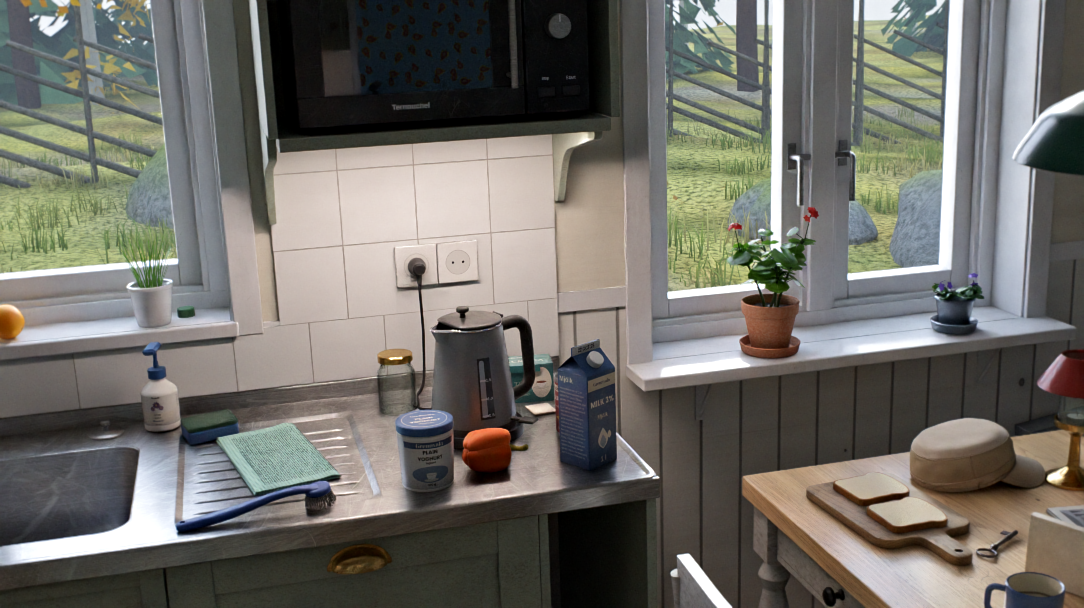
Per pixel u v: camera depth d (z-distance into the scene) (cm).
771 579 239.4
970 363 288.0
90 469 226.6
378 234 244.0
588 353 206.4
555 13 202.6
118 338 234.7
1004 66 285.2
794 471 241.9
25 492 224.3
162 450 223.6
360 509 194.8
